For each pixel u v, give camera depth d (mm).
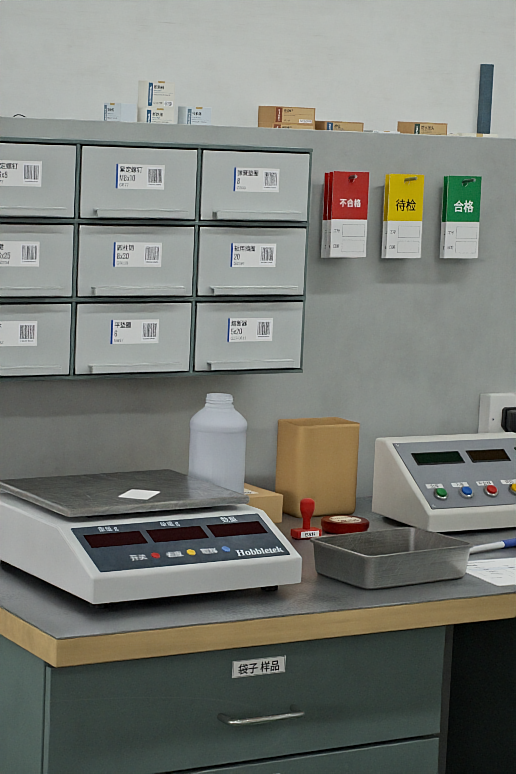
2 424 3058
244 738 2603
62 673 2454
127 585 2537
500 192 3479
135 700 2512
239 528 2695
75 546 2558
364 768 2708
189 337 3018
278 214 3050
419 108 7017
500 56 7164
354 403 3382
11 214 2827
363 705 2693
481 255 3476
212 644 2511
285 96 6735
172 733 2546
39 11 6245
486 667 3472
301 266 3102
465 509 3130
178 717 2547
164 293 2968
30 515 2655
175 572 2573
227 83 6616
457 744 3552
